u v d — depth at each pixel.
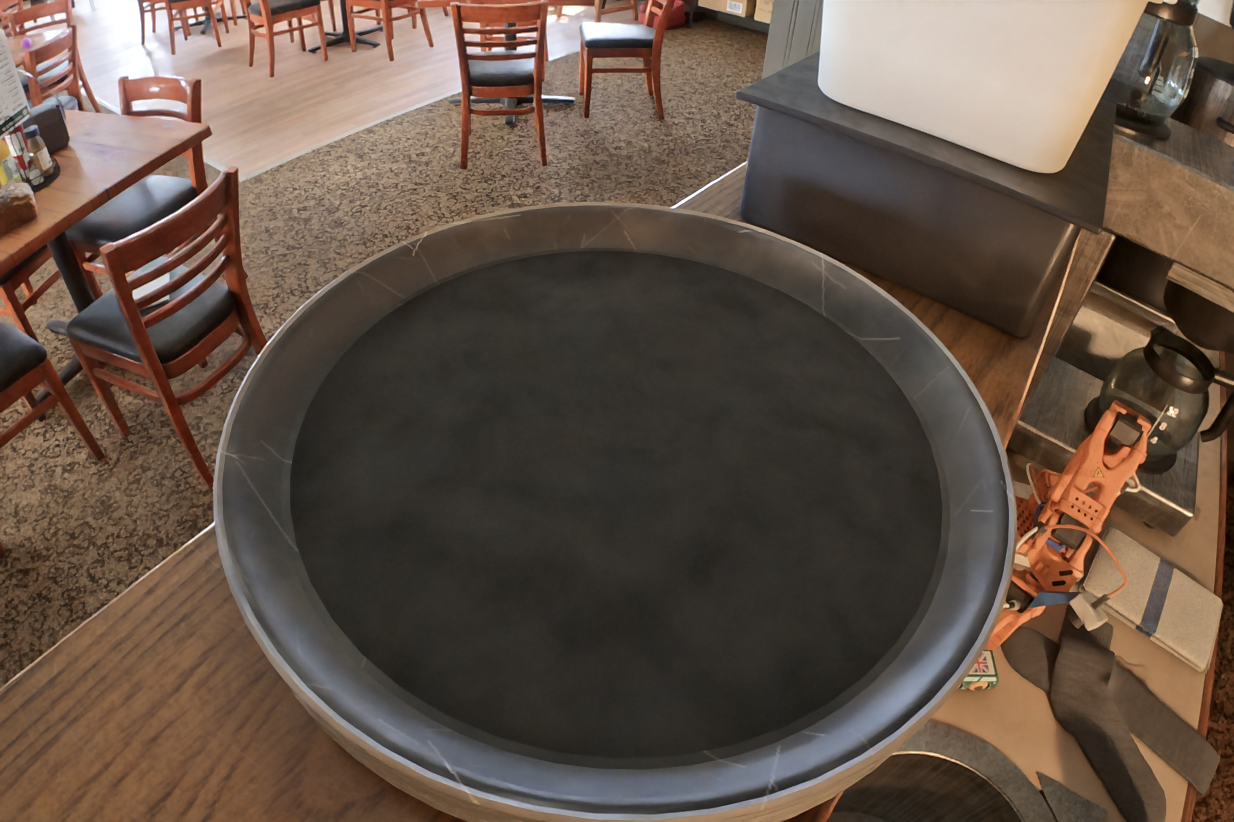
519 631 0.256
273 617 0.233
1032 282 0.436
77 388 2.221
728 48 5.282
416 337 0.372
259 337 2.037
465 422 0.330
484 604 0.263
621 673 0.247
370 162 3.509
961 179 0.428
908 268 0.487
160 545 1.807
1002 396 0.422
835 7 0.431
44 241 1.614
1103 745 0.678
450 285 0.407
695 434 0.334
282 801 0.233
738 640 0.259
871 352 0.387
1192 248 0.694
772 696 0.243
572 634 0.257
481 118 3.963
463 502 0.297
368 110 4.028
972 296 0.468
